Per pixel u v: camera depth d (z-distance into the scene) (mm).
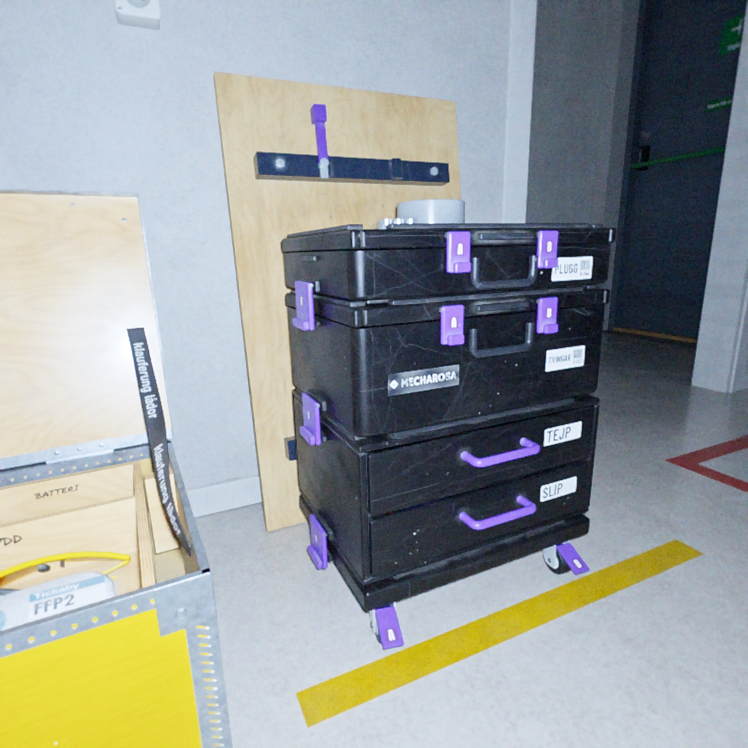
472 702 574
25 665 328
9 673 324
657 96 2691
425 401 592
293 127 893
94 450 606
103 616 344
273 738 537
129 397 622
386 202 982
